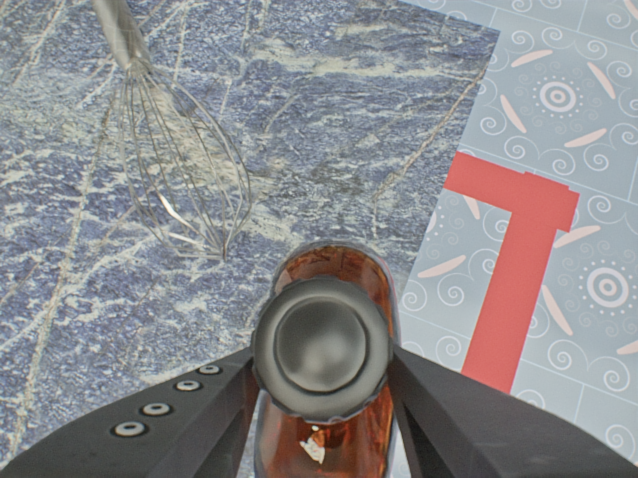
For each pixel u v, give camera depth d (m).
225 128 0.382
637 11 0.411
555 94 0.386
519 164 0.367
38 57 0.409
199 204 0.361
